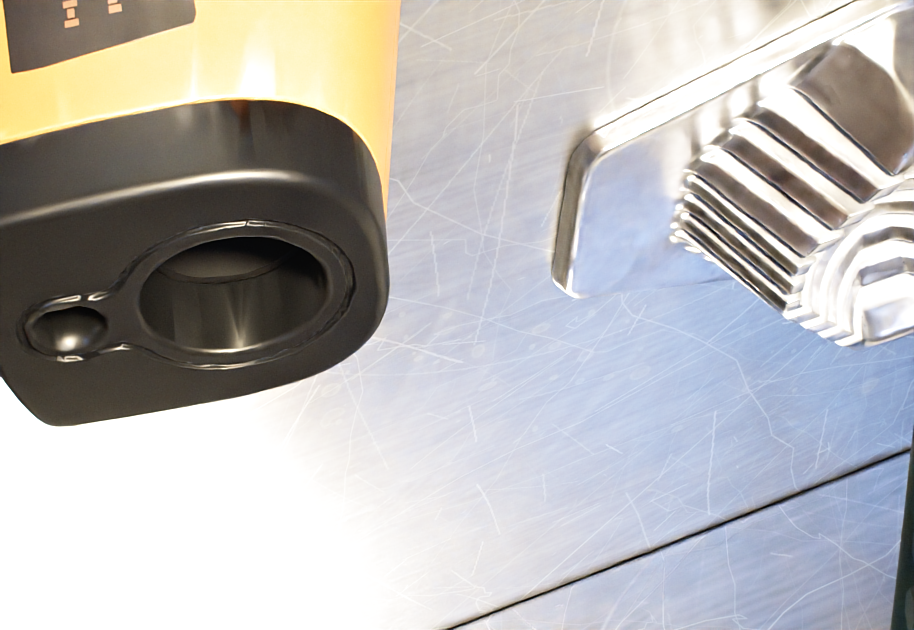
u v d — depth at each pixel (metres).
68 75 0.217
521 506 0.472
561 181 0.388
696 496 0.502
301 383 0.402
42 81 0.217
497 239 0.393
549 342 0.427
